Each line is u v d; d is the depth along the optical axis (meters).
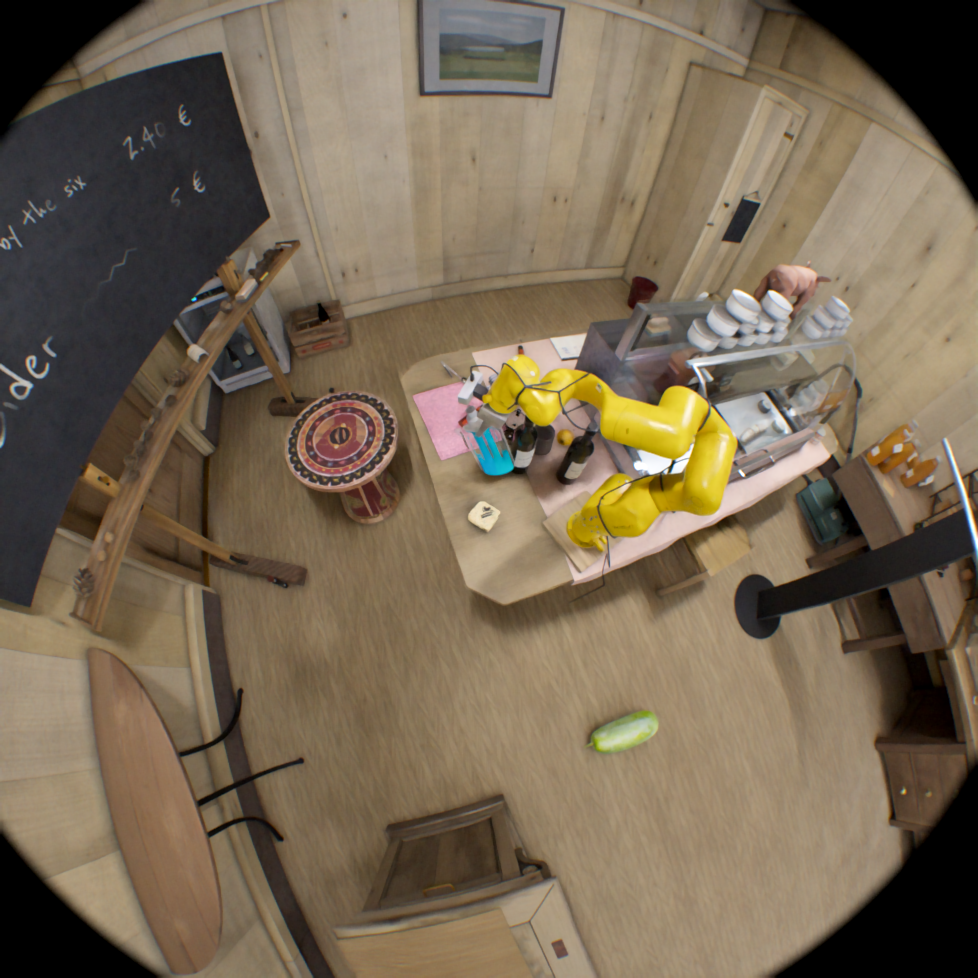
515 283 2.861
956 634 0.801
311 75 1.089
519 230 2.411
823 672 1.447
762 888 0.866
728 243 2.120
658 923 0.876
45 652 0.568
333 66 1.083
